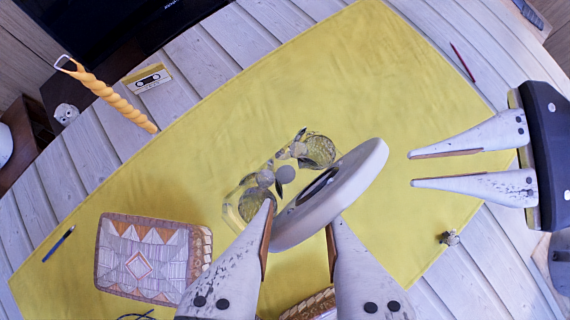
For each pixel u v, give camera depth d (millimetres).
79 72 301
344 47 597
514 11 989
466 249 494
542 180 123
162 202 513
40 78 849
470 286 475
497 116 137
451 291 474
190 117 554
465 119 560
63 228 496
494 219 507
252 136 545
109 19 672
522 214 509
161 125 551
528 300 461
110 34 717
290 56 589
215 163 532
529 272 477
